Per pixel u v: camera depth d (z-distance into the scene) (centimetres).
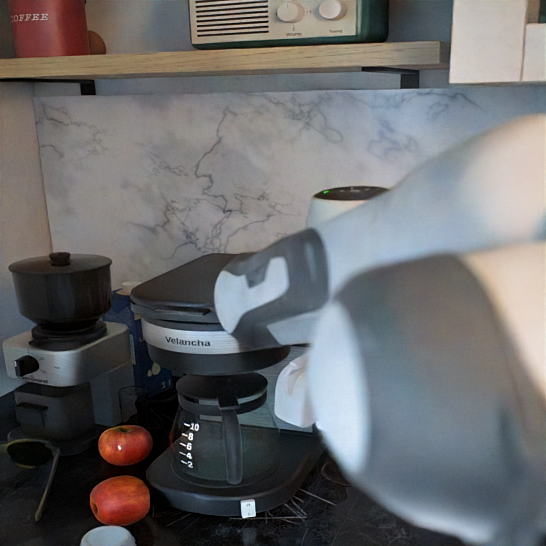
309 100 112.3
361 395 21.9
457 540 86.0
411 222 33.9
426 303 21.8
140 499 88.2
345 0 90.9
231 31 98.7
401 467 21.3
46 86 128.9
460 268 22.8
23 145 129.1
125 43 121.1
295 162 116.3
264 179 119.1
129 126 124.3
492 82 72.2
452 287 22.1
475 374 20.3
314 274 43.9
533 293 21.8
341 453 24.0
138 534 88.3
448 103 105.5
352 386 22.2
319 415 24.3
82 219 133.9
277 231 121.3
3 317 129.6
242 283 57.2
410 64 85.8
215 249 126.4
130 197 128.9
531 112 102.1
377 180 112.7
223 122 118.3
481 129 105.1
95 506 89.5
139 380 126.4
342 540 86.4
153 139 123.6
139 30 119.5
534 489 19.0
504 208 29.0
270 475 94.2
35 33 106.8
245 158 119.0
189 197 124.9
